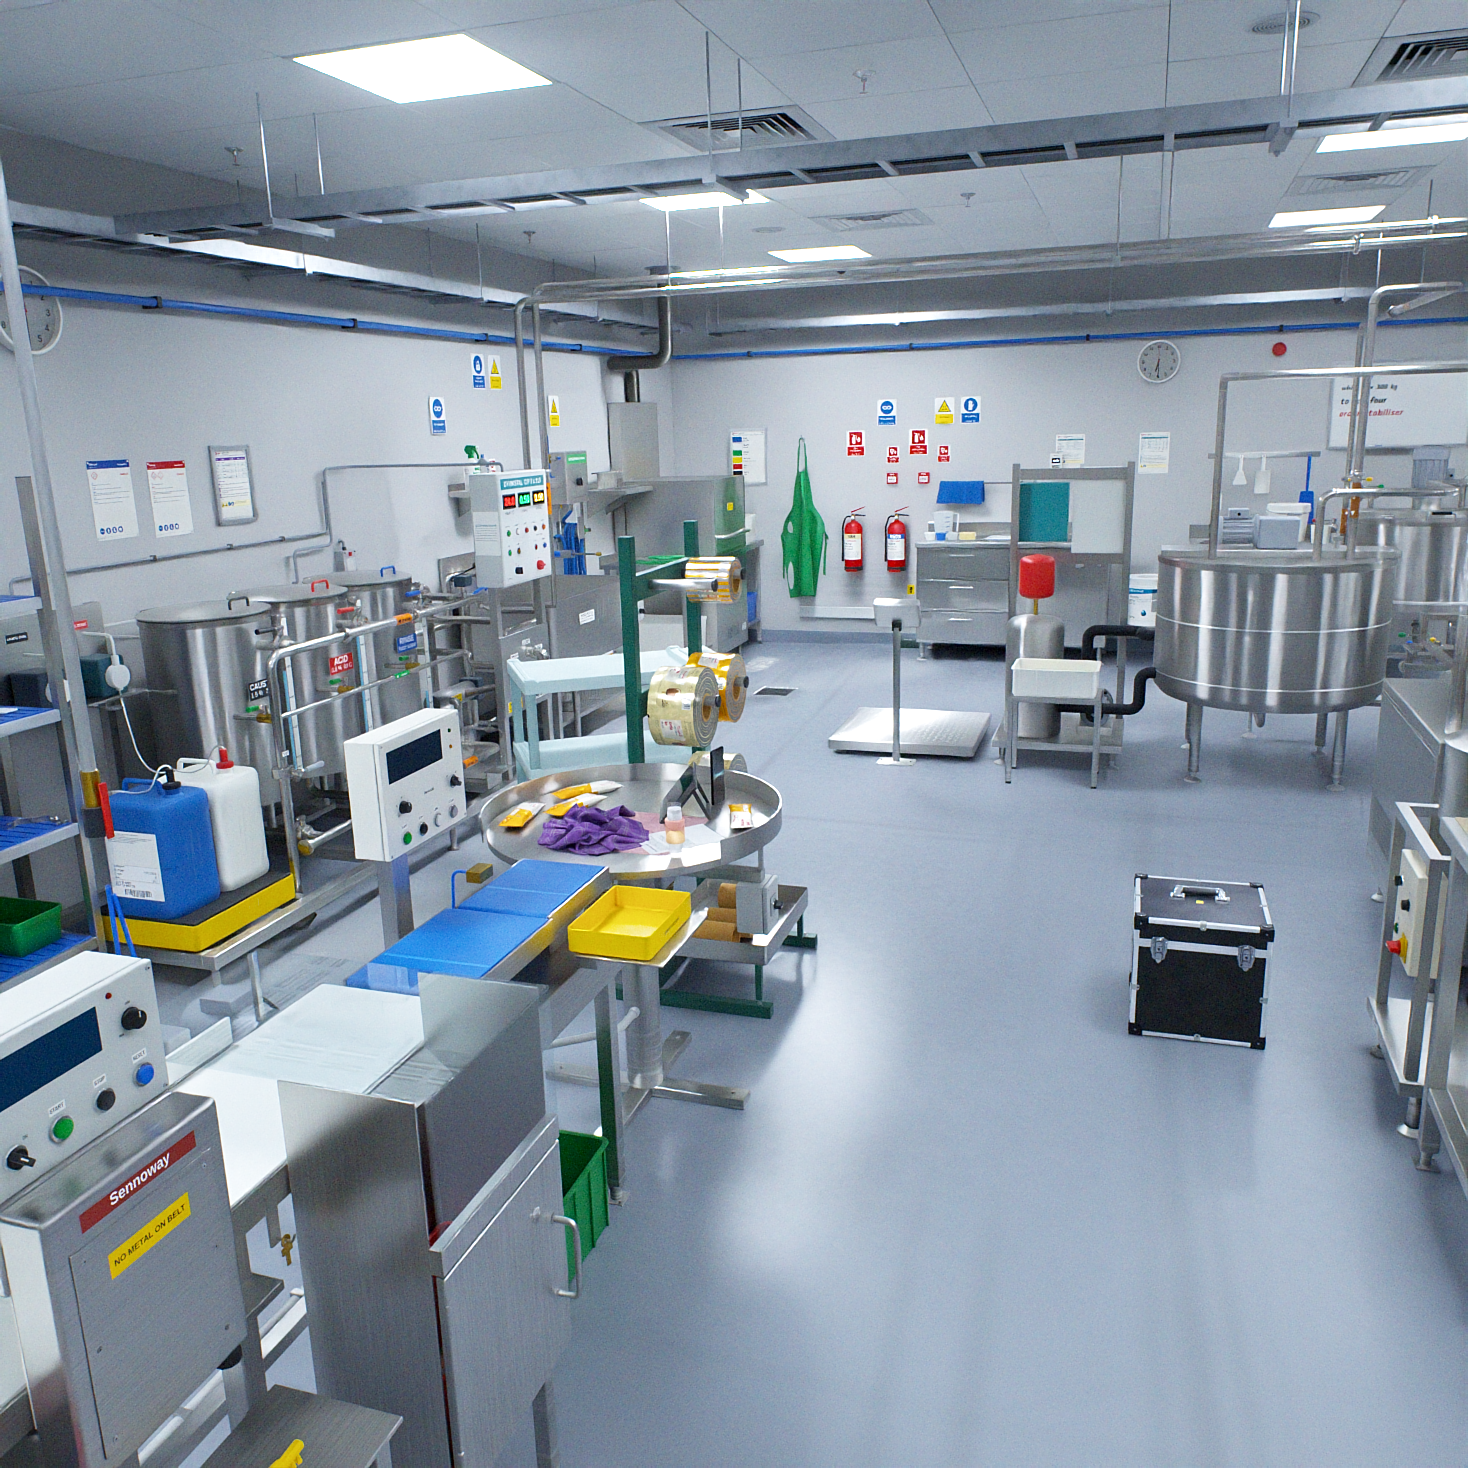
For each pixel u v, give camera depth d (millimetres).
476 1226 1769
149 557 4929
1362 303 8530
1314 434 8814
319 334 5891
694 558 4048
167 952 4141
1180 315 8906
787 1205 2959
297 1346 2551
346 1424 1597
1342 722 5914
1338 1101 3328
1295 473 8912
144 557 4927
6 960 3956
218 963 4102
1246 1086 3415
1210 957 3588
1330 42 3715
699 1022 3874
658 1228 2889
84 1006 1383
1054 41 3618
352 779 2420
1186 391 9012
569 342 8412
